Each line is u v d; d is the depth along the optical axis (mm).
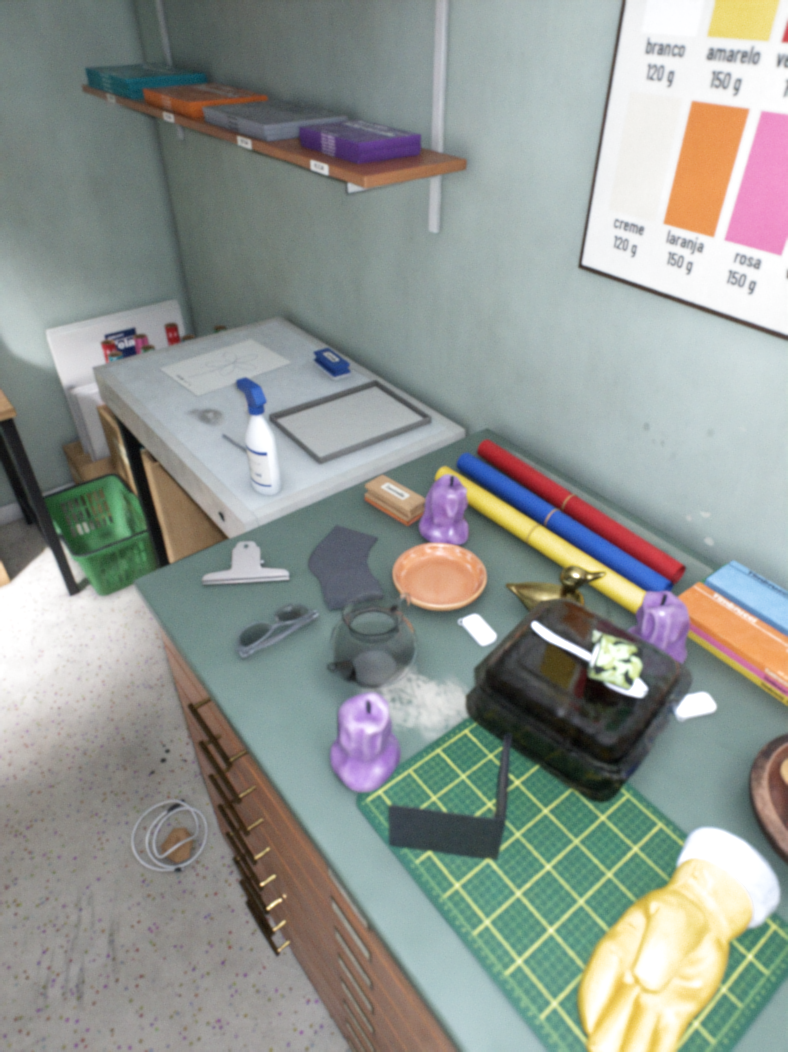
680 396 1210
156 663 2274
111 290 2645
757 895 754
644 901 749
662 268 1132
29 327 2533
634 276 1178
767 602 1121
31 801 1897
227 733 1119
